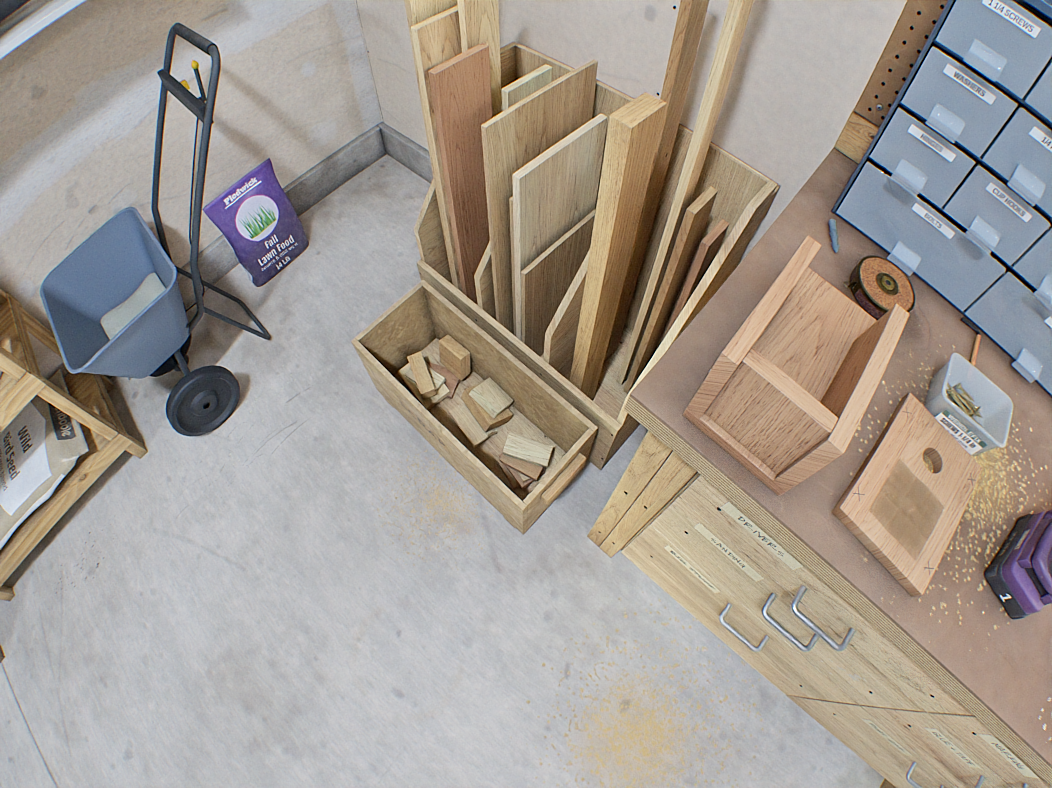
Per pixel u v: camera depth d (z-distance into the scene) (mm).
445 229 1294
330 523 1389
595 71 974
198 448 1479
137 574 1295
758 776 1086
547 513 1410
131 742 1076
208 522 1377
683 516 757
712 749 1126
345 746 1128
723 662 1225
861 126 712
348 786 1082
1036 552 406
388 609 1291
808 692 878
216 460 1463
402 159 1993
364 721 1160
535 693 1202
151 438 1491
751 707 1169
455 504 1420
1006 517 493
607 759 1125
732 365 438
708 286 954
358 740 1137
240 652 1220
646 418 581
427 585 1321
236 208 1493
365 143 1929
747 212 875
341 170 1926
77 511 1369
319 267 1787
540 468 1356
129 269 1321
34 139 963
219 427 1512
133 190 1308
